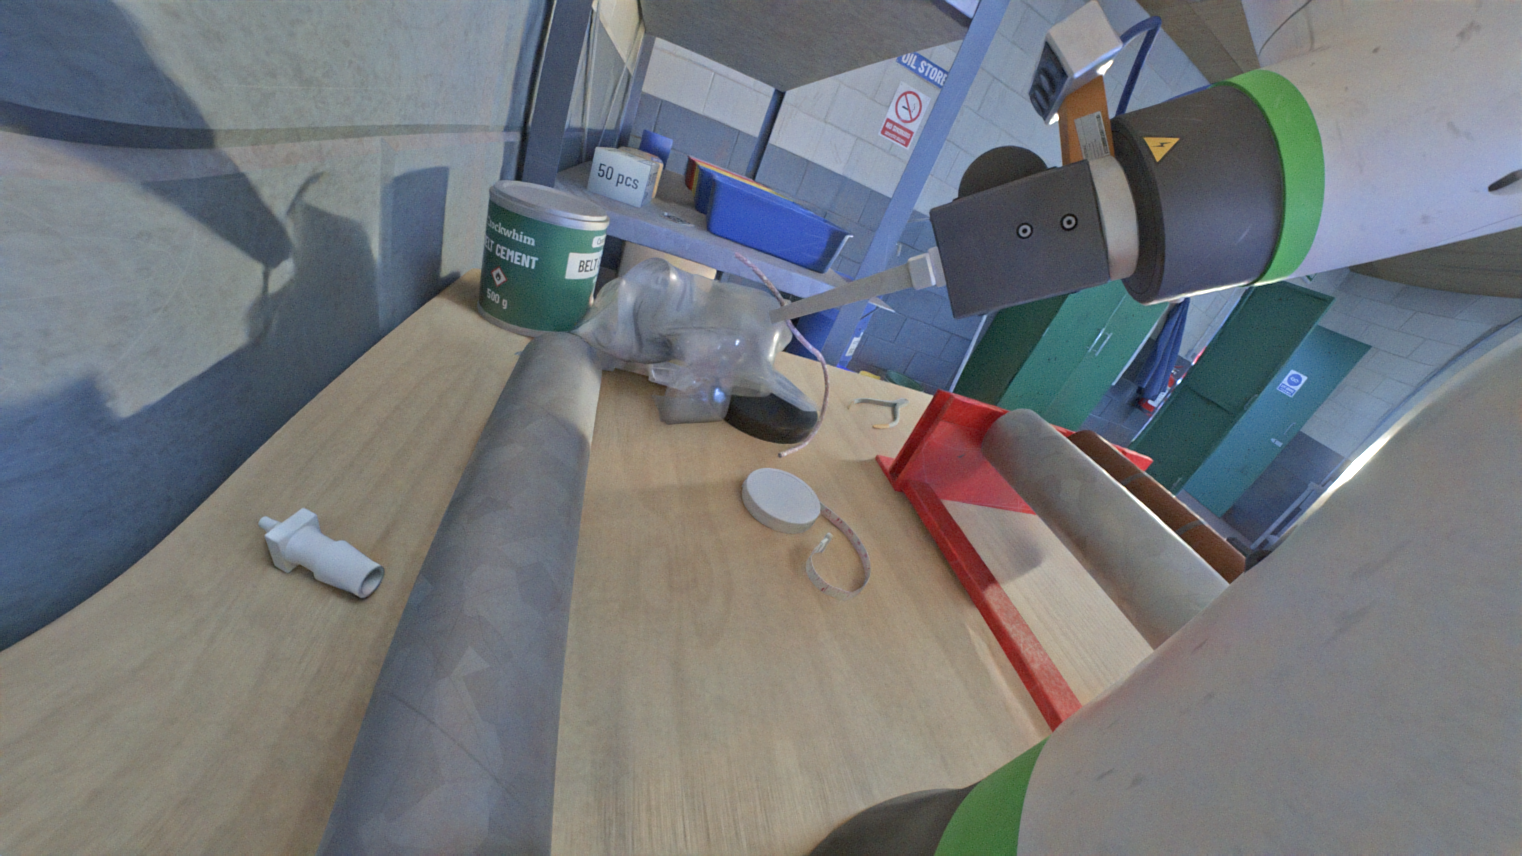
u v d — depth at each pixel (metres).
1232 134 0.156
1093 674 0.250
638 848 0.117
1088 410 3.093
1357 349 3.308
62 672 0.092
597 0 0.633
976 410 0.322
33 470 0.098
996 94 2.250
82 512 0.108
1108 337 2.698
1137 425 4.035
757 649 0.192
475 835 0.075
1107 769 0.060
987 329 3.091
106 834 0.078
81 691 0.091
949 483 0.360
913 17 0.561
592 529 0.214
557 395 0.209
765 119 1.520
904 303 2.860
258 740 0.098
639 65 1.359
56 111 0.090
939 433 0.327
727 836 0.128
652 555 0.214
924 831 0.101
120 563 0.120
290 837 0.086
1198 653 0.060
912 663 0.214
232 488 0.150
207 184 0.127
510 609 0.118
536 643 0.117
